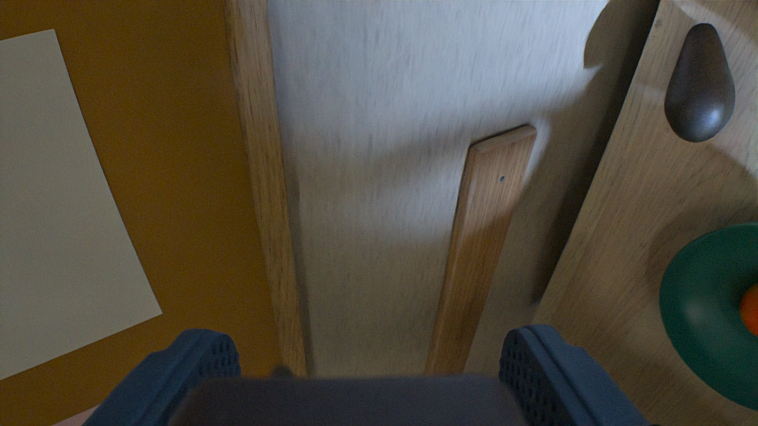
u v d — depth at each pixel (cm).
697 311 46.1
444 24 31.3
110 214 21.4
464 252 49.1
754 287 39.1
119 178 20.8
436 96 34.8
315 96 27.6
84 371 25.2
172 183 22.9
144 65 18.9
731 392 41.5
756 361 41.8
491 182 44.4
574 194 67.0
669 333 45.8
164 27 18.6
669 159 45.9
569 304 65.0
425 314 55.6
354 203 35.4
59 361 23.6
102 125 19.0
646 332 54.8
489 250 53.2
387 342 53.0
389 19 28.0
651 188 48.7
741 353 43.1
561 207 66.3
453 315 57.0
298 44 24.9
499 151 42.1
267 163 26.3
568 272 63.2
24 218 18.6
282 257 31.4
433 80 33.6
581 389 7.7
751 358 42.2
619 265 55.5
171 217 23.9
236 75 22.2
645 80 45.4
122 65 18.3
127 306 24.9
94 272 22.4
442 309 55.0
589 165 64.6
